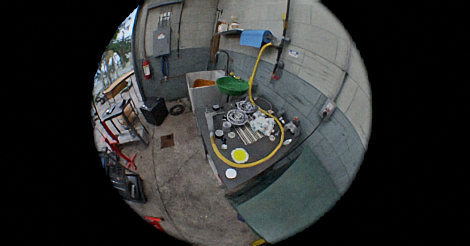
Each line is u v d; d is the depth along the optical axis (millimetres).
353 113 153
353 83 126
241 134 470
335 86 253
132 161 664
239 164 333
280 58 544
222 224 419
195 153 1166
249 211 178
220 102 1174
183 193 678
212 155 363
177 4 590
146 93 1494
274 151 392
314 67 346
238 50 946
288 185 255
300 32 313
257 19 540
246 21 658
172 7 594
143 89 1390
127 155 660
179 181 791
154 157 916
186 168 962
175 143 1208
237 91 685
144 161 790
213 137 412
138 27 452
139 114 1426
